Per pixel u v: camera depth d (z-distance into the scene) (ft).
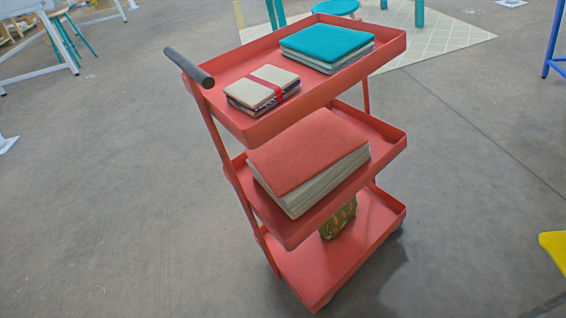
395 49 2.182
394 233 3.477
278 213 2.384
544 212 3.323
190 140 5.737
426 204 3.732
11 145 6.612
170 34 12.159
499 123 4.721
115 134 6.346
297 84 2.020
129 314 3.095
